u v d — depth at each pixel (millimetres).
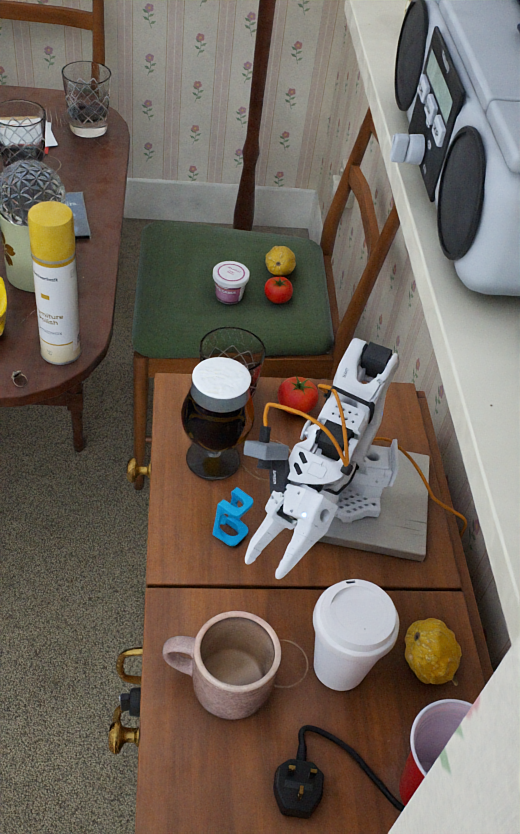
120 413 2186
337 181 2136
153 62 2380
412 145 650
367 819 895
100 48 2236
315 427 991
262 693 912
